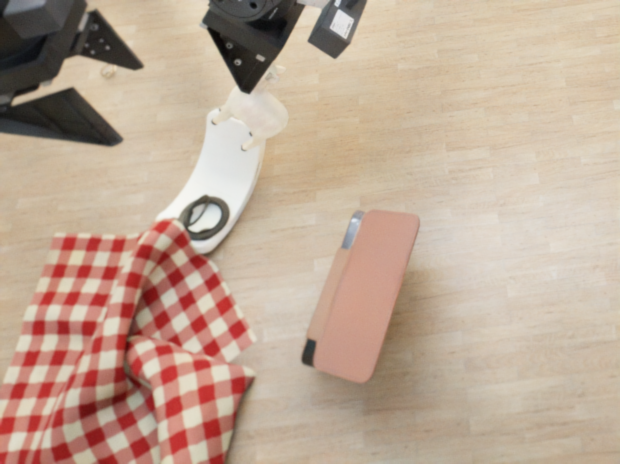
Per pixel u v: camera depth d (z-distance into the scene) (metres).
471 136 0.828
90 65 0.931
